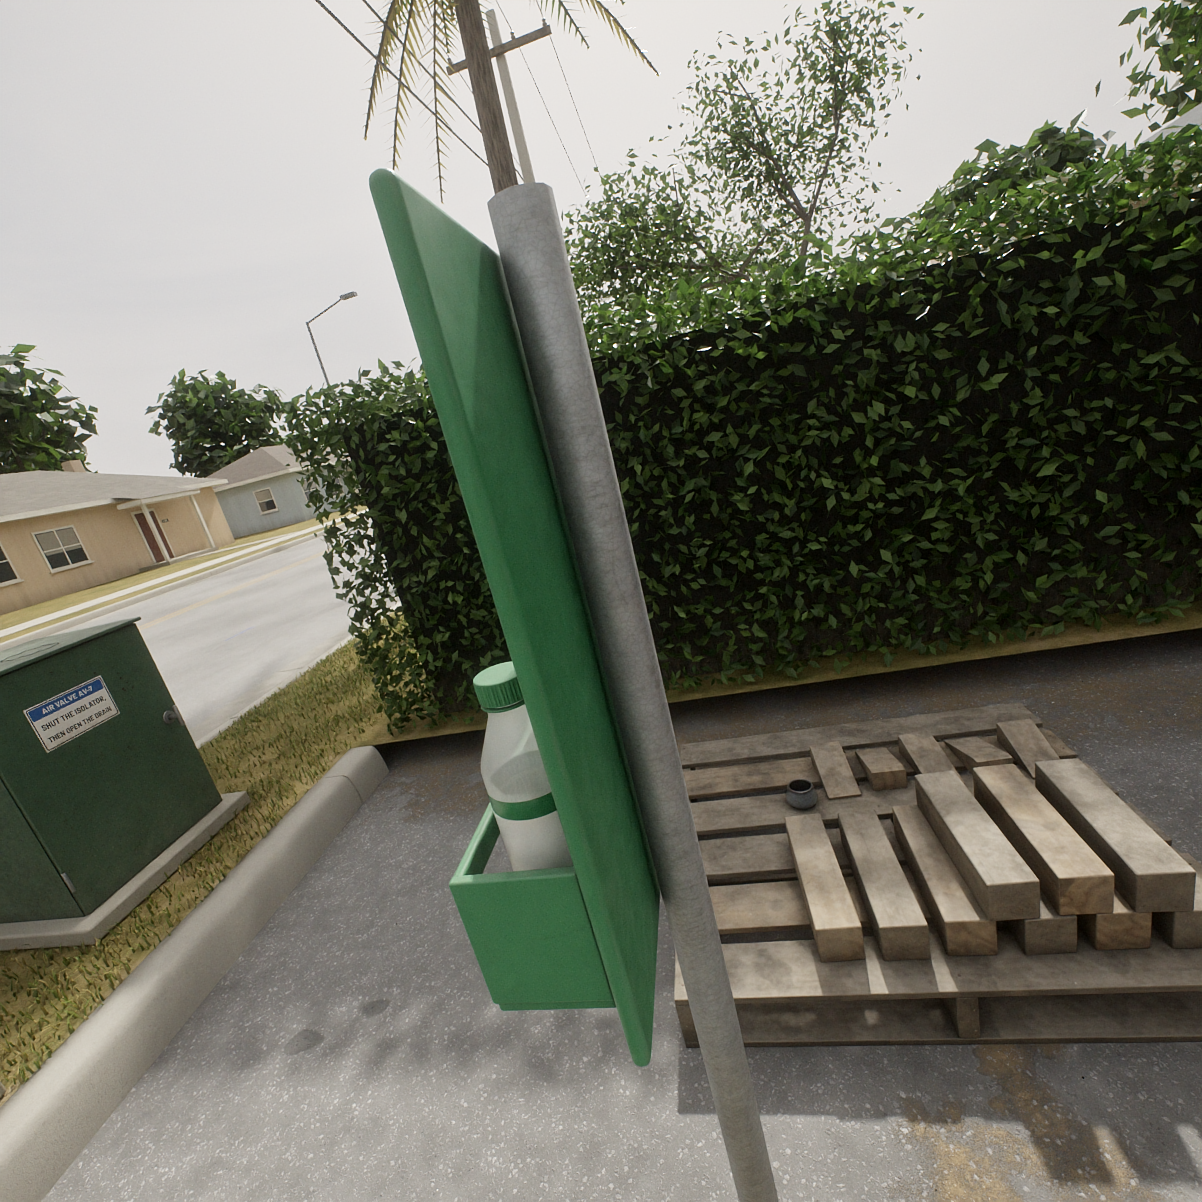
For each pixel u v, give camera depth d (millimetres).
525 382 373
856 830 1450
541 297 349
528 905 355
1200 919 1076
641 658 419
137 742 2166
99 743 2038
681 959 508
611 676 429
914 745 1767
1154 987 1057
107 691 2094
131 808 2104
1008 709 1908
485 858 397
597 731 393
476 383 284
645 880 457
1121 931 1113
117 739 2099
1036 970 1128
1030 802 1285
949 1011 1198
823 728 2053
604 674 445
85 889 1919
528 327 357
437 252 265
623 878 391
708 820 1747
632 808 457
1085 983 1087
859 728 2003
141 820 2131
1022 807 1277
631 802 458
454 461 268
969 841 1225
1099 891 1093
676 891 478
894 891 1261
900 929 1183
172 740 2299
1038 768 1384
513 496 308
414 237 243
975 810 1300
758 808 1745
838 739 1972
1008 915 1135
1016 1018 1173
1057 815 1235
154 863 2128
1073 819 1262
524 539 314
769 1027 1269
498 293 349
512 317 370
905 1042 1186
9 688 1815
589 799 346
